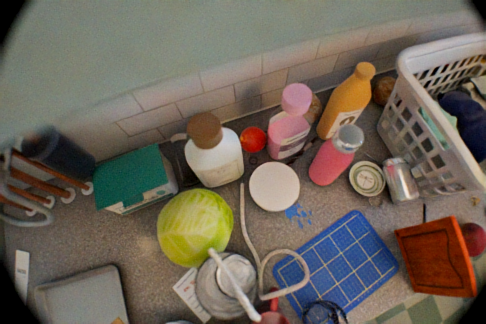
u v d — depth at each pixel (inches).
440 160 24.79
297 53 22.03
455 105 21.69
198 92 22.04
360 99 19.90
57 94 3.04
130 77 3.31
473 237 19.13
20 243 22.46
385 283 20.25
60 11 2.16
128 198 20.20
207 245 17.14
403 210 22.92
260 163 25.57
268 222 23.00
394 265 20.75
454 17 24.31
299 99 17.55
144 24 2.70
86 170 19.88
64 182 25.37
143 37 2.85
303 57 22.81
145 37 2.86
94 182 20.81
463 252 13.78
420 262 18.55
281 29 3.51
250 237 22.48
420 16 4.21
